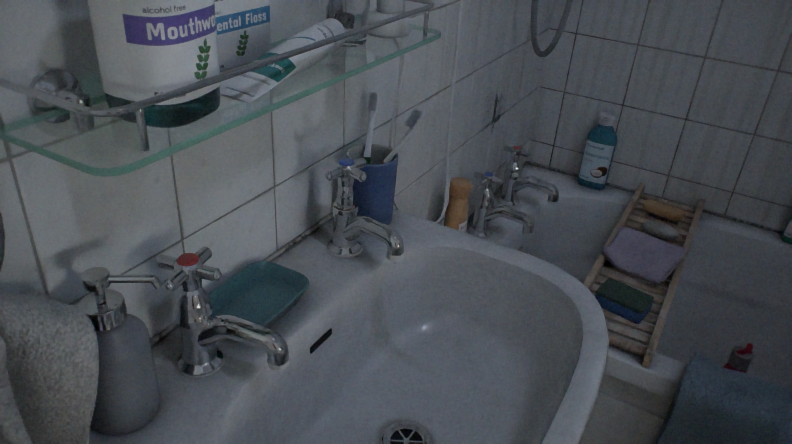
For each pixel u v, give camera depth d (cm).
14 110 48.6
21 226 52.0
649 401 115.5
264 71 57.4
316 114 84.1
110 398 55.9
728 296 162.9
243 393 64.8
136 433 58.8
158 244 66.1
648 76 157.7
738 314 163.3
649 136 163.6
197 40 46.8
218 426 60.3
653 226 147.4
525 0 142.3
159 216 65.0
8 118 48.4
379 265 85.3
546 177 175.9
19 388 49.0
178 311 62.4
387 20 67.6
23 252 52.9
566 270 176.2
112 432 58.0
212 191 70.9
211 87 49.7
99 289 52.8
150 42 44.3
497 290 89.9
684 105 156.3
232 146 71.6
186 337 63.7
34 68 49.0
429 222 95.3
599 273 134.6
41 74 49.1
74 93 49.4
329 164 82.7
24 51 47.9
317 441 75.8
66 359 48.7
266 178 78.9
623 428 120.3
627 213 153.6
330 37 59.9
